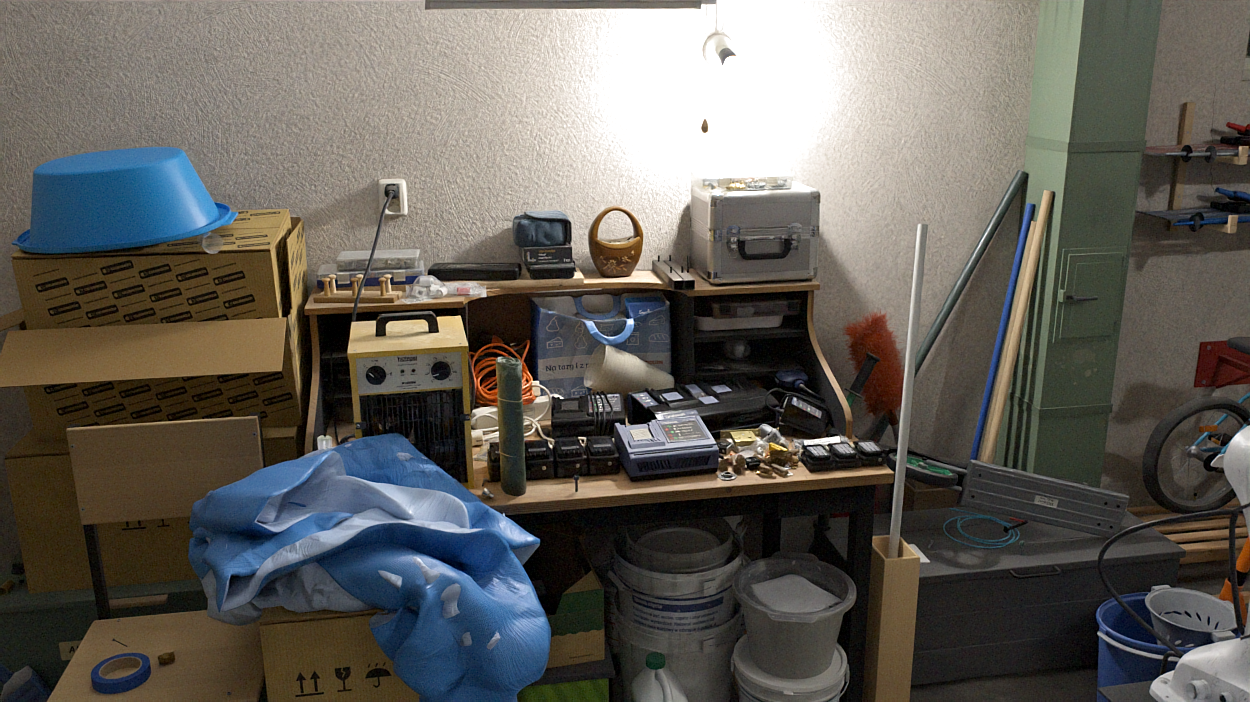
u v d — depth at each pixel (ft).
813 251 9.490
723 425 8.835
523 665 6.414
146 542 8.535
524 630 6.521
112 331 8.034
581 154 9.738
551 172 9.733
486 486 7.964
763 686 8.311
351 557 6.265
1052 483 9.620
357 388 7.435
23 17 8.616
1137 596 9.514
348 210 9.498
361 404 7.492
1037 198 10.360
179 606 8.578
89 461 7.611
